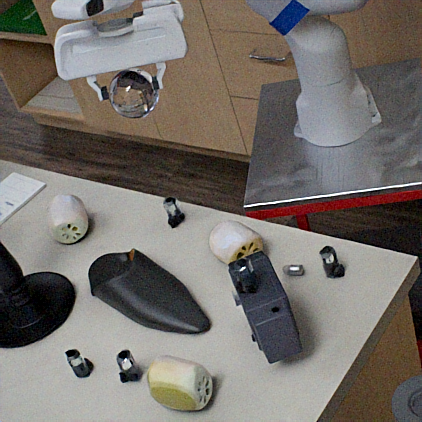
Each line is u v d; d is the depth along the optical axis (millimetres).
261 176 1741
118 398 1167
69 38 1231
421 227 2598
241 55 2653
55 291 1379
